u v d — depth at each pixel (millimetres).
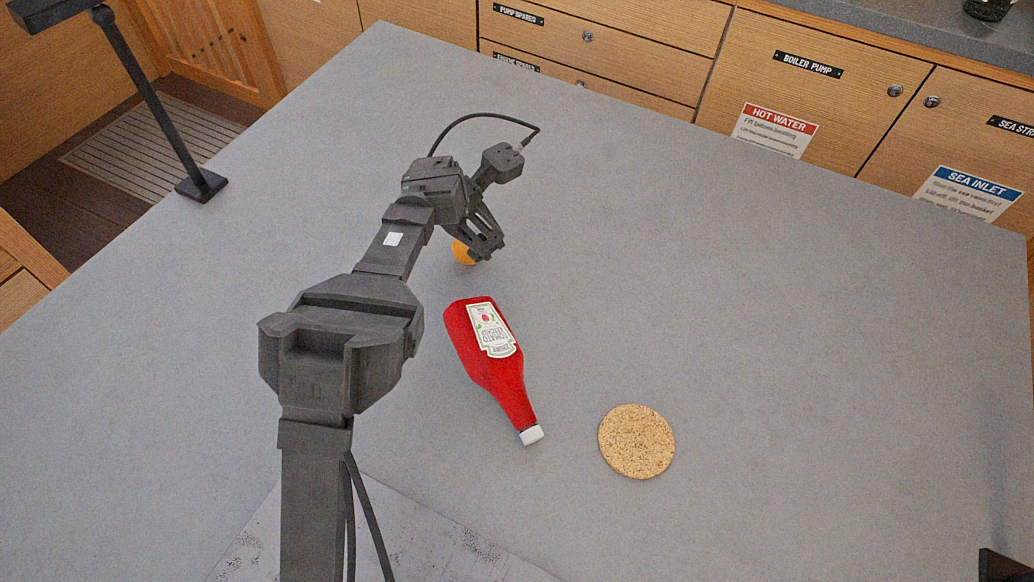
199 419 725
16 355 763
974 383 809
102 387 743
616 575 645
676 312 853
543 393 768
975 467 738
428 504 679
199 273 852
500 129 1069
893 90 1118
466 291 856
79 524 649
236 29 1872
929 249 949
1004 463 743
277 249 884
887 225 976
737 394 781
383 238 533
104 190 1935
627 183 1004
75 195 1916
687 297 870
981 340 851
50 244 1796
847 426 762
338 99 1096
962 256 944
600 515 682
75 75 2005
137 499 667
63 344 775
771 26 1137
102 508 659
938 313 875
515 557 637
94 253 1785
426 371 778
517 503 685
